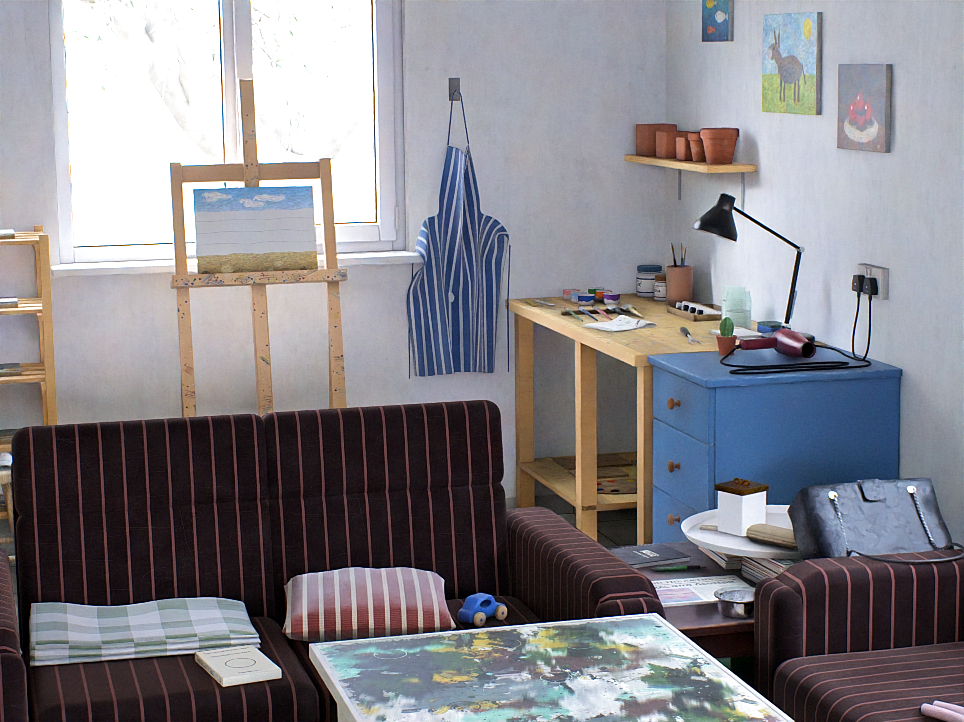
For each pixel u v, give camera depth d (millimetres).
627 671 3757
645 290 6994
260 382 6517
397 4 6812
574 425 7156
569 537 4687
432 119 6856
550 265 7044
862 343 5620
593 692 3637
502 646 3926
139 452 4618
